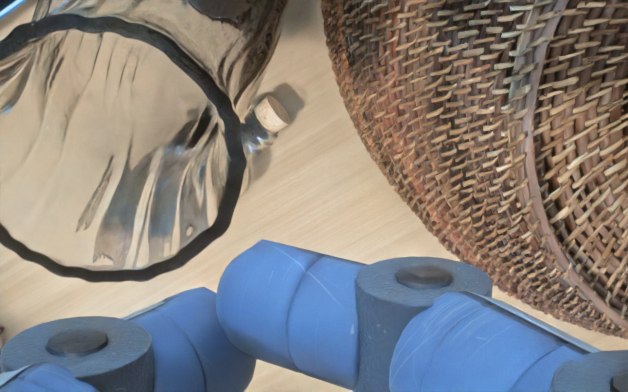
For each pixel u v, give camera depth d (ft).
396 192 1.359
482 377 0.312
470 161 1.021
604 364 0.298
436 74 1.019
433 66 1.030
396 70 1.091
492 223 1.078
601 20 0.897
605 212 0.991
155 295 1.578
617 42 0.910
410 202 1.237
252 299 0.396
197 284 1.568
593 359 0.301
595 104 0.934
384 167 1.310
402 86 1.087
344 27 1.205
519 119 0.914
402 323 0.353
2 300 1.586
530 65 0.881
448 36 0.992
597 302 0.998
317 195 1.490
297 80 1.403
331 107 1.422
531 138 0.914
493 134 0.971
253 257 0.408
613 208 0.987
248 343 0.403
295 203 1.497
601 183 0.976
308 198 1.493
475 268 0.385
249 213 1.506
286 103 1.420
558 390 0.281
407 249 1.534
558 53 0.913
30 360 0.383
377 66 1.125
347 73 1.261
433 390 0.328
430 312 0.347
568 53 0.914
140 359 0.387
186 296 0.450
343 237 1.525
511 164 0.961
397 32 1.071
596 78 0.926
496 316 0.332
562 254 0.973
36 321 1.604
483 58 0.946
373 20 1.100
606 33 0.903
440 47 1.006
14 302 1.587
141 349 0.392
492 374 0.311
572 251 1.013
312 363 0.385
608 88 0.928
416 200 1.223
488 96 0.954
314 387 1.663
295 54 1.385
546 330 0.323
